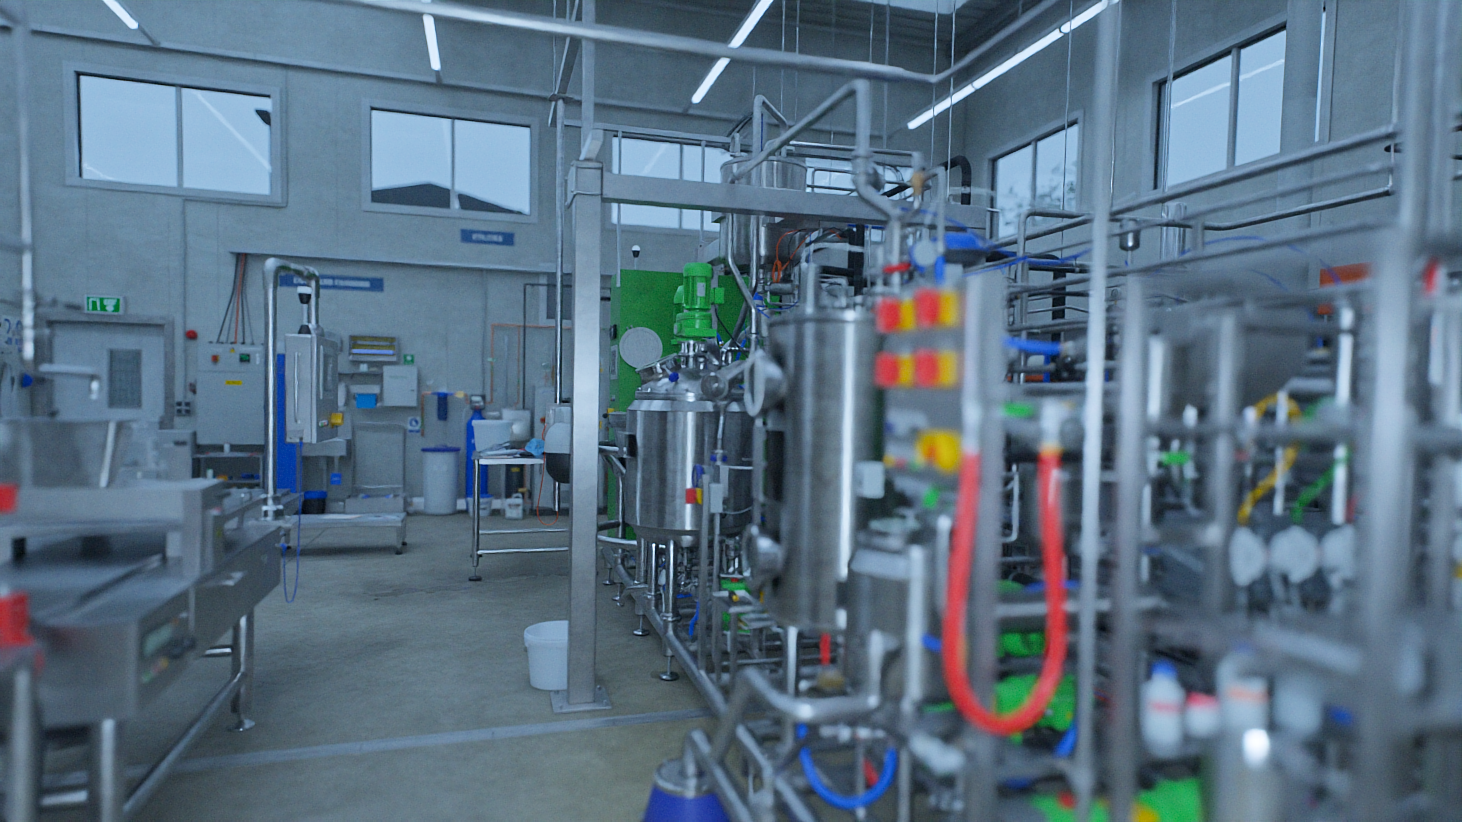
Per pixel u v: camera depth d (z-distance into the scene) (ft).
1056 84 33.114
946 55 38.913
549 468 16.772
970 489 4.926
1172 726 5.313
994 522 5.361
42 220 29.373
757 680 6.879
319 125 31.646
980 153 38.076
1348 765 11.368
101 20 29.673
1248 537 6.183
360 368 32.051
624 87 34.789
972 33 36.867
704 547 11.940
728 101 36.061
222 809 9.598
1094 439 5.326
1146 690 5.426
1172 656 11.182
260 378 30.691
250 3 30.904
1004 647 10.002
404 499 31.361
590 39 8.857
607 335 34.927
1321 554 6.404
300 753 11.049
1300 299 4.854
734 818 7.256
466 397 33.077
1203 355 6.502
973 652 5.415
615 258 34.915
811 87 37.107
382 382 32.541
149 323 30.298
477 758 10.927
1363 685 3.364
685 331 14.020
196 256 30.667
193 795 9.922
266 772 10.502
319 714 12.344
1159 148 28.551
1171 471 8.206
